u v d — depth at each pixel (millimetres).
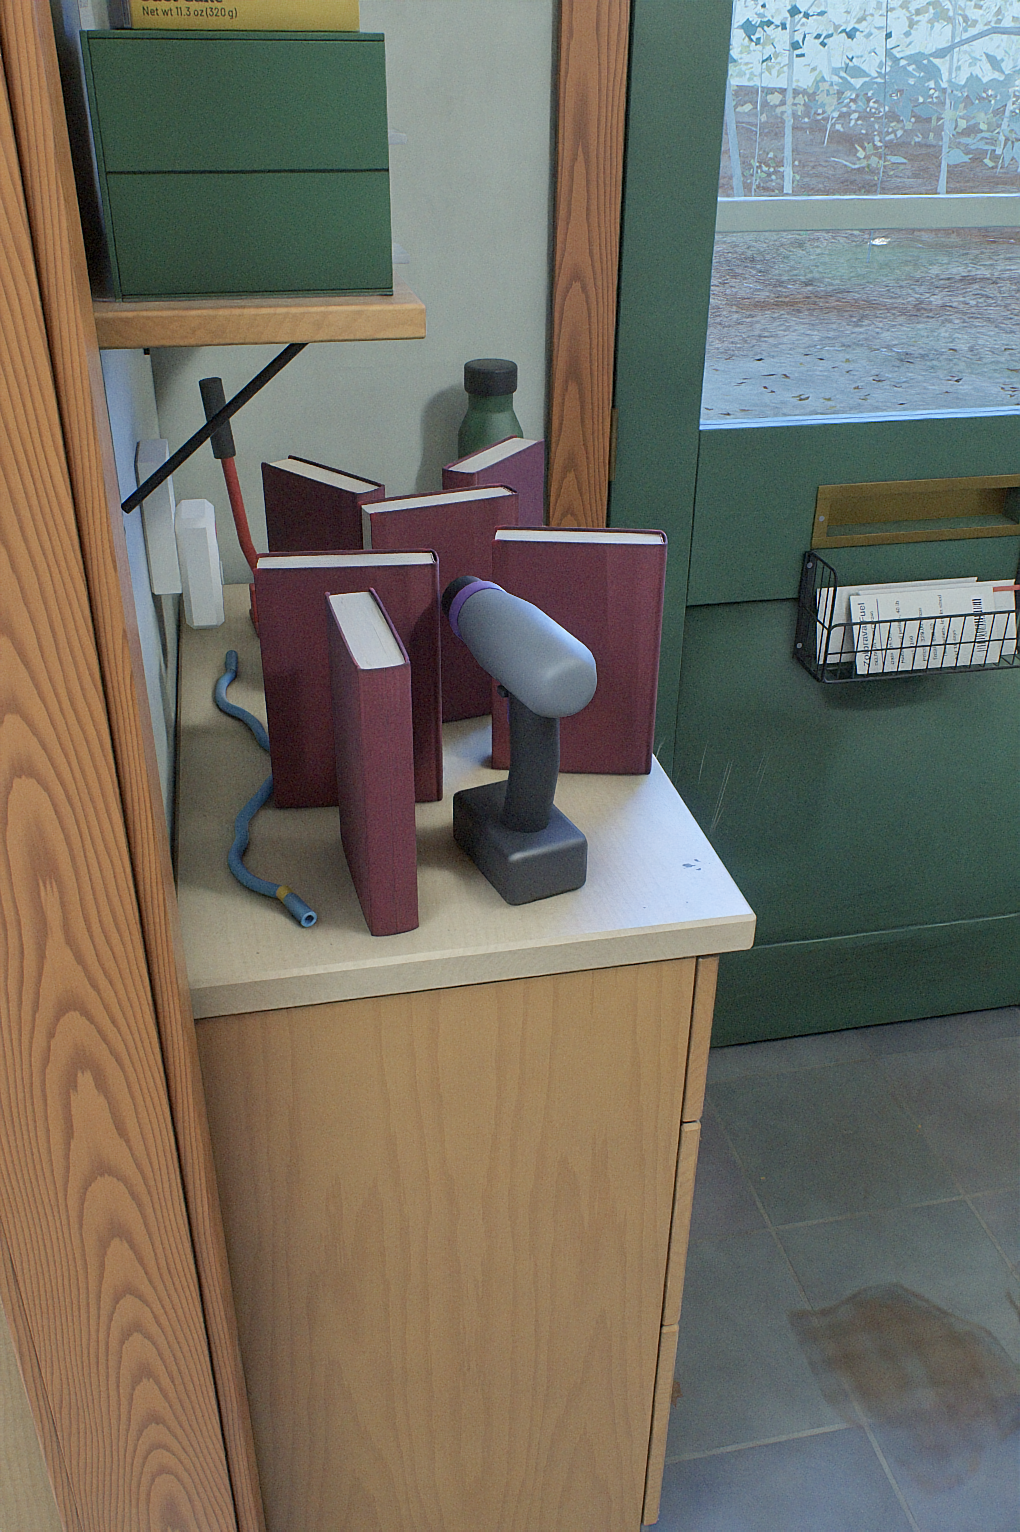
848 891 2109
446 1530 1334
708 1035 1076
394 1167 1072
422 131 1435
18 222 601
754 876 2053
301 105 717
